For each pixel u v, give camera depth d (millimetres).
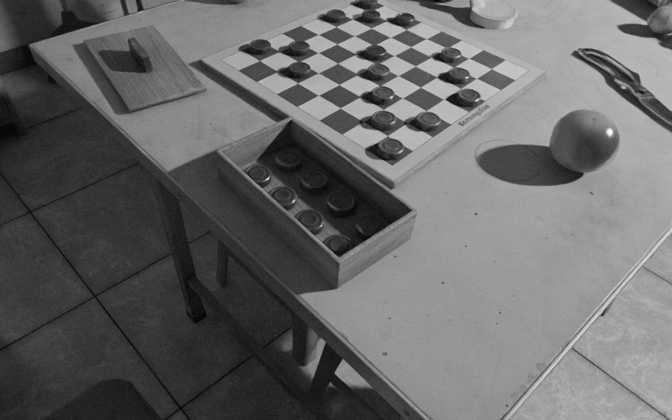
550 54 829
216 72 731
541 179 620
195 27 829
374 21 845
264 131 589
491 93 723
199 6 880
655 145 677
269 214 529
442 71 757
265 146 605
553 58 820
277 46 781
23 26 1977
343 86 716
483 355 455
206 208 559
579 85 769
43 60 746
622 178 628
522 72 766
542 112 716
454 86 731
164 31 816
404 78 738
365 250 485
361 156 616
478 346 461
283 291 500
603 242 555
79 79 713
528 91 751
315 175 583
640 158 657
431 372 441
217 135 645
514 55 820
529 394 432
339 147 626
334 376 1034
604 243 554
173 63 735
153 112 671
